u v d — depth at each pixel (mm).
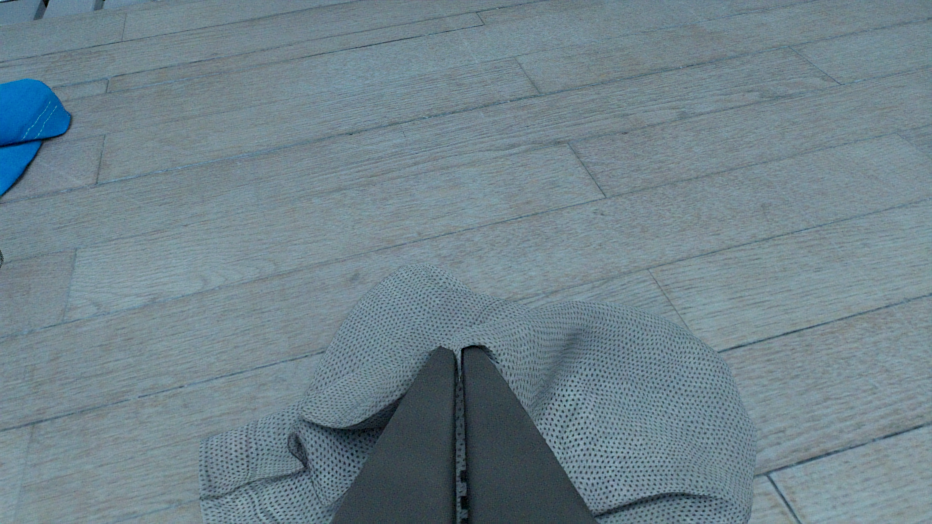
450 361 166
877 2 497
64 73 486
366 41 496
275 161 395
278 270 330
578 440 226
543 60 463
